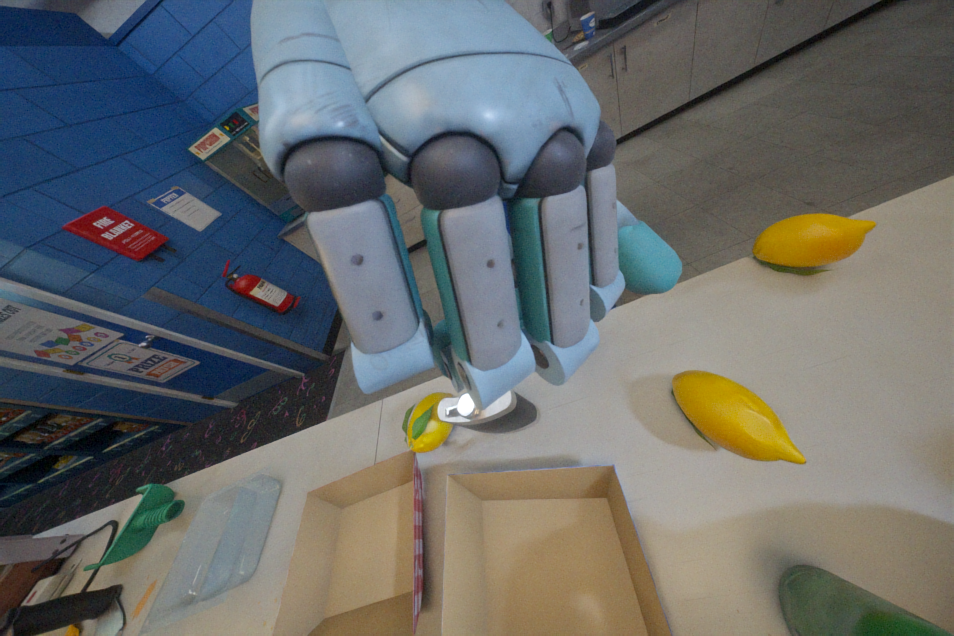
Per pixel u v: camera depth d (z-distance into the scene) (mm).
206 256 1572
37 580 492
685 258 1241
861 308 242
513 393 252
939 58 1311
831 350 233
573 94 57
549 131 50
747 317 276
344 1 53
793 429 214
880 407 202
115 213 1273
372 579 277
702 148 1653
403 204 2083
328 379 1858
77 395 1737
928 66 1310
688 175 1562
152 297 1287
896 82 1334
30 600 457
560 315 64
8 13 1291
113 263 1215
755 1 1547
